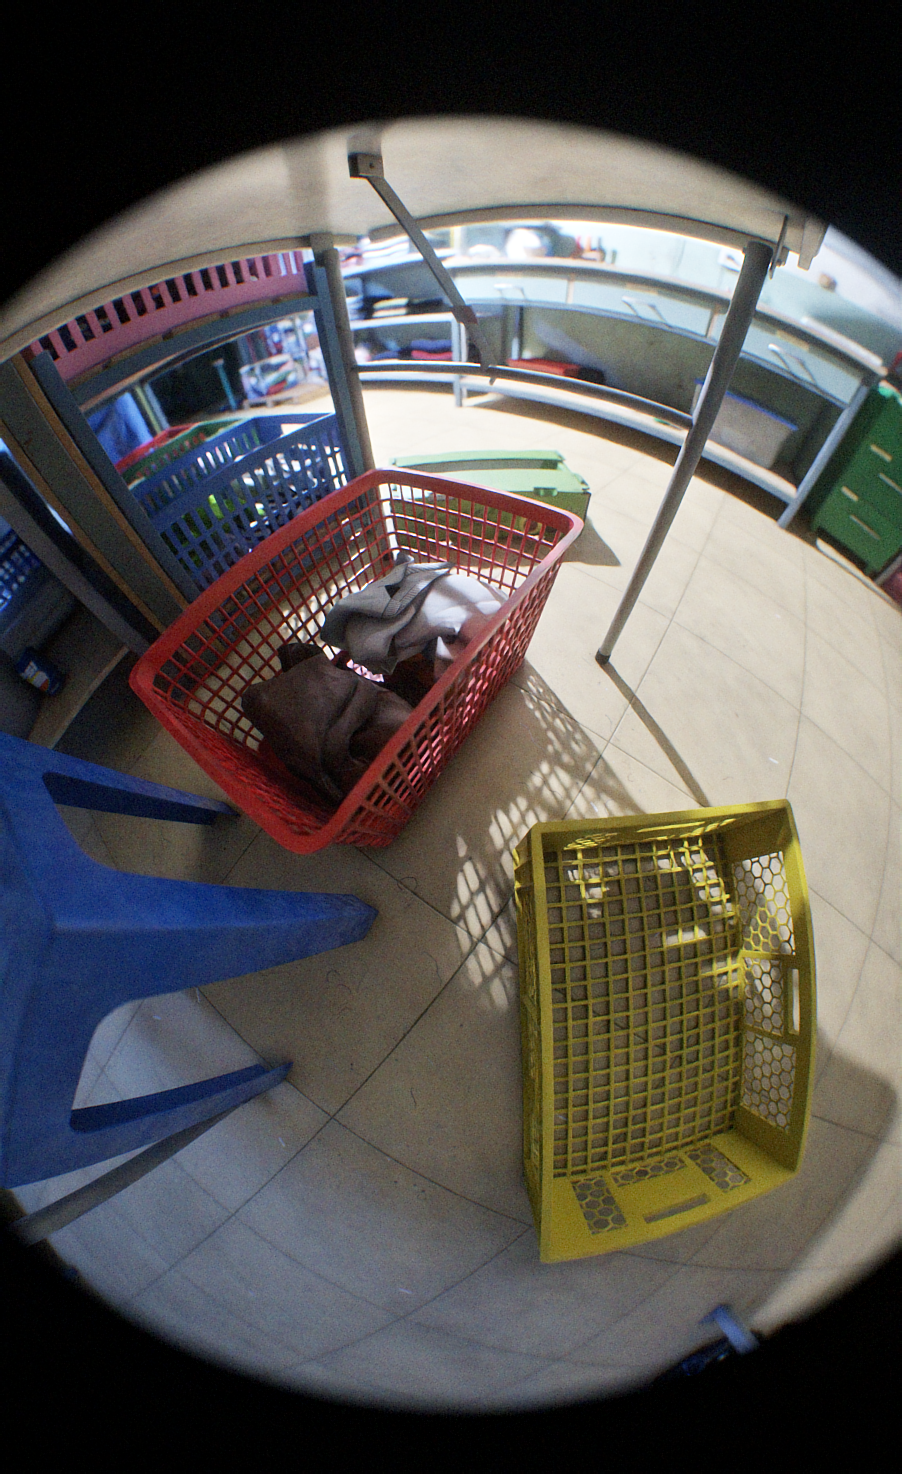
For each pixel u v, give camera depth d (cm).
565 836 41.8
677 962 46.6
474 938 50.0
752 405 72.1
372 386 174.4
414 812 56.2
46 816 15.0
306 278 24.8
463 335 108.3
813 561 90.8
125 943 13.6
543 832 38.9
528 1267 24.6
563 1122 37.9
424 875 53.7
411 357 145.5
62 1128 7.4
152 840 55.3
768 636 72.6
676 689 65.6
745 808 39.1
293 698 43.4
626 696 64.9
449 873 53.7
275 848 55.2
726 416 104.2
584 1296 19.5
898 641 77.5
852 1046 35.0
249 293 22.2
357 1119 38.4
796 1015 40.4
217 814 57.1
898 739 61.1
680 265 47.9
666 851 53.3
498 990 47.0
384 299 118.2
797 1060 27.2
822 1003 40.3
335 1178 33.3
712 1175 24.7
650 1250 23.7
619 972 47.1
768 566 85.4
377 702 46.1
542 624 71.6
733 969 45.5
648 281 46.5
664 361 97.7
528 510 43.9
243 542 61.3
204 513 58.0
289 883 53.0
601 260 60.1
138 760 61.9
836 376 37.3
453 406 138.6
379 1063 42.5
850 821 53.6
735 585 79.7
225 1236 23.7
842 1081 32.3
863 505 72.0
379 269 91.9
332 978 47.6
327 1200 31.1
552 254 63.7
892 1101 25.6
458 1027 44.9
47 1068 7.8
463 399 145.4
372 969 48.2
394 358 140.1
